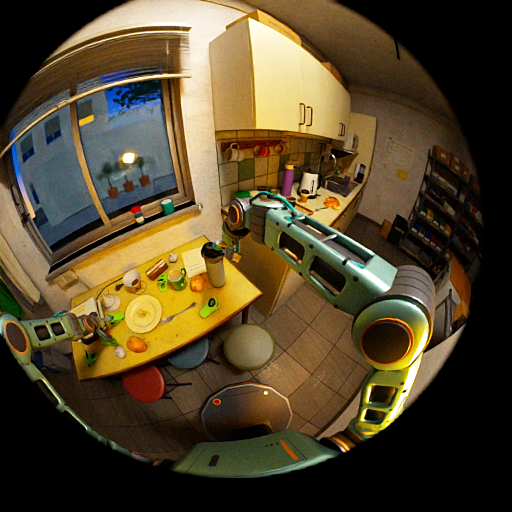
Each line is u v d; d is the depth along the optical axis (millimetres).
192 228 975
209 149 778
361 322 89
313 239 161
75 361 251
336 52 574
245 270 1147
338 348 830
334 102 750
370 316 81
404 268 87
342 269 123
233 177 967
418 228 1166
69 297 543
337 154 1600
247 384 597
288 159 1222
